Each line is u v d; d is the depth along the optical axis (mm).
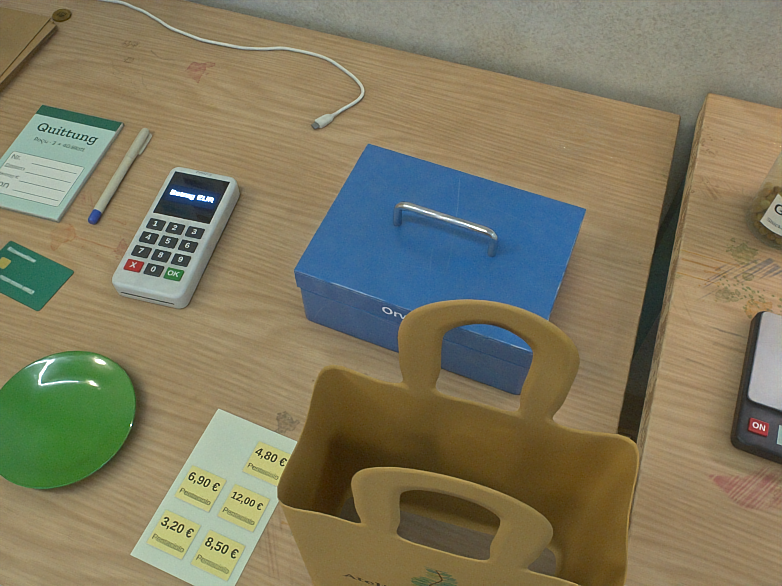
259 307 740
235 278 758
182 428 672
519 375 653
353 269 659
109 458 637
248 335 723
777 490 599
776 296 698
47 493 640
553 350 358
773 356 640
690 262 719
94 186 824
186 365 706
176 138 863
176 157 847
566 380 379
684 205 775
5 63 912
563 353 358
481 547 615
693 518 587
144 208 808
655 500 595
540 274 656
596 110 886
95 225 795
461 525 624
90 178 831
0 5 994
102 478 647
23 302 743
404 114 883
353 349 714
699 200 760
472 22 896
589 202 811
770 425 611
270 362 707
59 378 690
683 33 817
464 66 928
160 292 722
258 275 760
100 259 771
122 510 632
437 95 900
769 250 726
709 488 600
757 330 659
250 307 740
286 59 935
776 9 762
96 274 761
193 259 742
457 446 495
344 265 662
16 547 616
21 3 996
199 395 689
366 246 673
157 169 838
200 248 749
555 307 739
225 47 948
